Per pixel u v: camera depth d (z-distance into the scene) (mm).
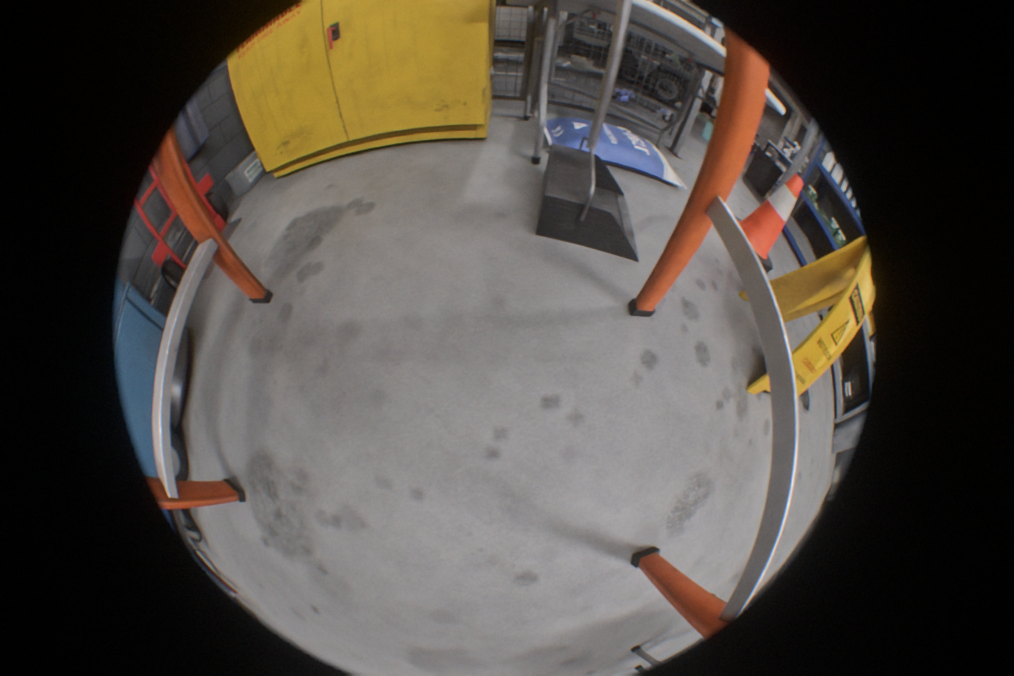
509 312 487
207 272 528
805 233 744
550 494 351
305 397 395
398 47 347
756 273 135
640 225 623
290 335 447
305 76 320
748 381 429
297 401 390
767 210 447
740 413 393
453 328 469
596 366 447
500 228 578
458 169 692
